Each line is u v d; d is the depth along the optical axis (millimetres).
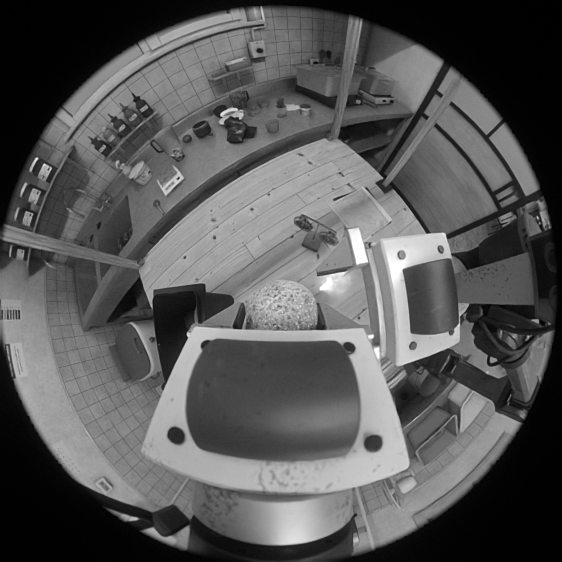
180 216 662
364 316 467
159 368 857
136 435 520
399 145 857
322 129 565
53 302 400
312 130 553
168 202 570
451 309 57
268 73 442
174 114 472
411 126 599
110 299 696
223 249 527
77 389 345
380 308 101
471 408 366
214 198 549
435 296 63
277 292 115
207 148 580
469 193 536
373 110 522
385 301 95
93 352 614
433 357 303
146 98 269
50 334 309
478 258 63
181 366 53
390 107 515
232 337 68
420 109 403
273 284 126
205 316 298
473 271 53
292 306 106
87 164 316
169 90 306
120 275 627
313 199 511
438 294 62
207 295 335
